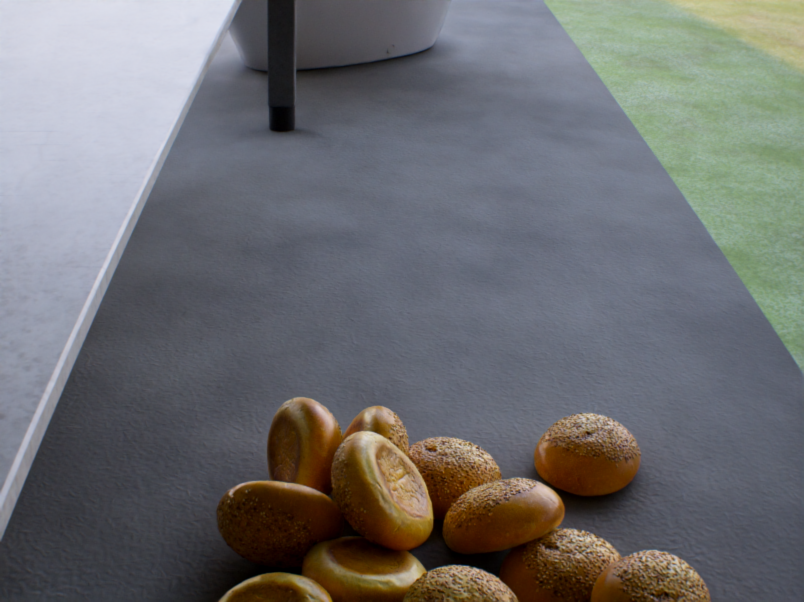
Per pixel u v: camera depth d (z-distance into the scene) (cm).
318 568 66.8
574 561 69.3
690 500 80.9
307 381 94.4
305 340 100.5
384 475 70.0
